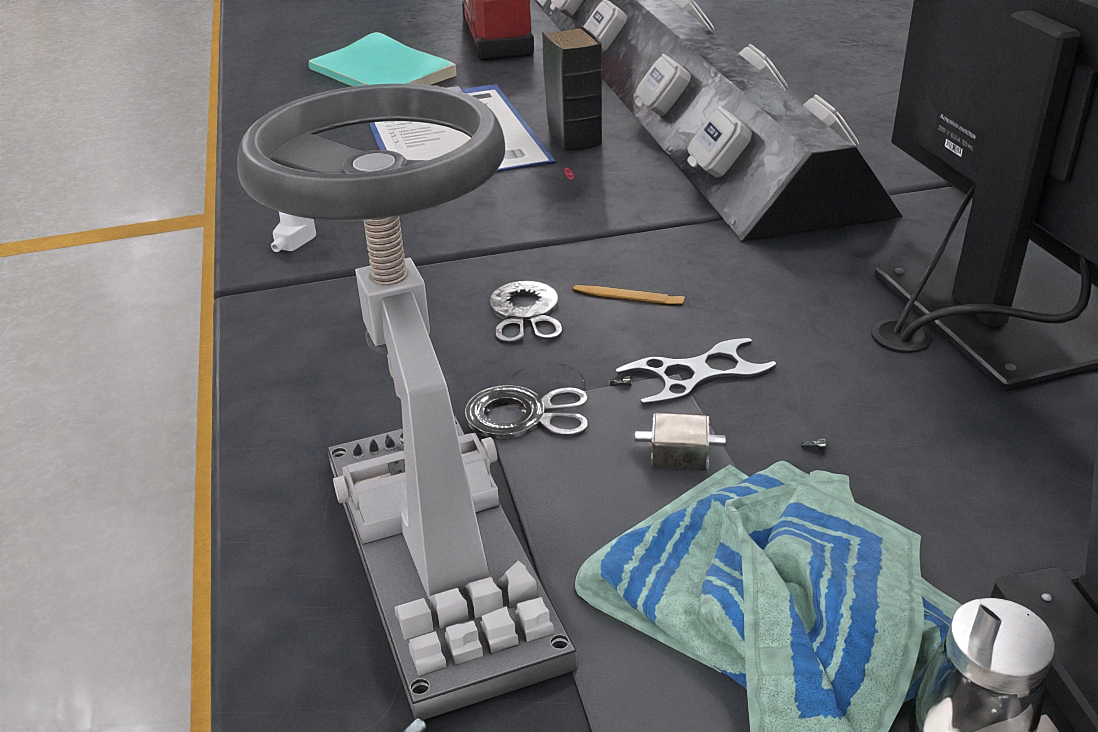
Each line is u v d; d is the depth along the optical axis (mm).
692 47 1545
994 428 970
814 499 852
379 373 1072
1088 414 982
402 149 1522
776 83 1547
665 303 1163
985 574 823
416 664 728
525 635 754
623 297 1173
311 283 1225
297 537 882
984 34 1047
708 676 750
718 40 1568
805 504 845
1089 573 763
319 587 835
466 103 726
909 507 888
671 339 1106
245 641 792
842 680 705
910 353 1073
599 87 1469
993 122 1010
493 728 723
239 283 1230
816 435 970
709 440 940
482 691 733
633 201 1370
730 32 1921
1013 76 969
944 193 1365
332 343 1120
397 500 840
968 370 1045
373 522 833
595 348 1097
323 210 633
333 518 900
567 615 801
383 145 1537
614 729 716
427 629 762
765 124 1324
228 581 843
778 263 1229
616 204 1364
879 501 896
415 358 727
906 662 709
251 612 815
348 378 1067
